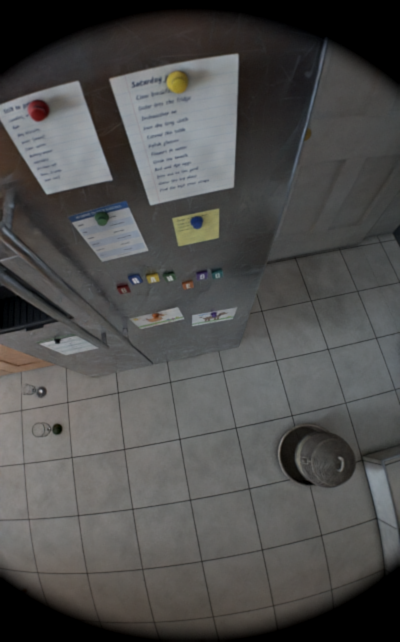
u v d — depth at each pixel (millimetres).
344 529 1347
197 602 1284
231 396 1632
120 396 1683
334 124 961
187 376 1690
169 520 1440
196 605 1278
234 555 1357
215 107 328
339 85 819
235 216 540
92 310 683
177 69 276
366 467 1419
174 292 799
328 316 1741
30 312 818
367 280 1798
